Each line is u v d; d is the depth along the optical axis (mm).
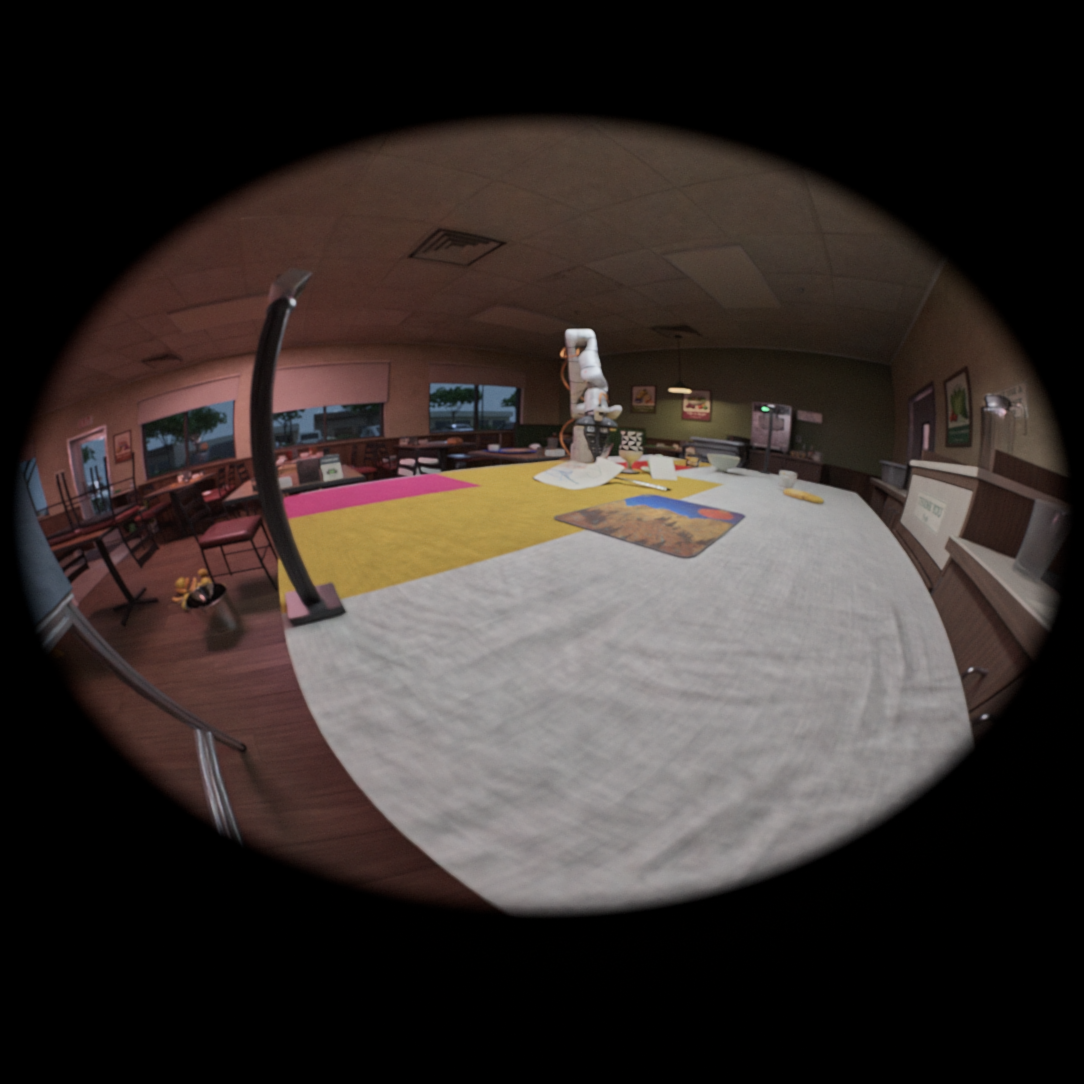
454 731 124
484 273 1617
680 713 136
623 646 215
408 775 79
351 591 277
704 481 988
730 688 151
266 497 180
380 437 4050
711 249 832
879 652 127
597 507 609
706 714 130
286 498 684
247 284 646
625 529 483
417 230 744
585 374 927
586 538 450
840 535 446
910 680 70
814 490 977
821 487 1084
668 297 1944
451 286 1837
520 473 1026
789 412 2604
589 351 957
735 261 900
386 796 57
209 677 485
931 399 748
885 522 909
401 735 113
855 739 50
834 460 2706
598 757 105
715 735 108
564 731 129
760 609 247
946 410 538
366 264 1074
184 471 2033
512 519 534
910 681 69
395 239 804
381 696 145
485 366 4582
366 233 623
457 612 259
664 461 1041
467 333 3504
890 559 309
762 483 1036
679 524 510
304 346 2638
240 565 1491
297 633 192
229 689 487
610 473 871
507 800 69
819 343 1932
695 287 1584
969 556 122
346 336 2779
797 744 74
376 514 549
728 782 63
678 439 4412
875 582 251
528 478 932
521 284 1906
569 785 83
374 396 3710
